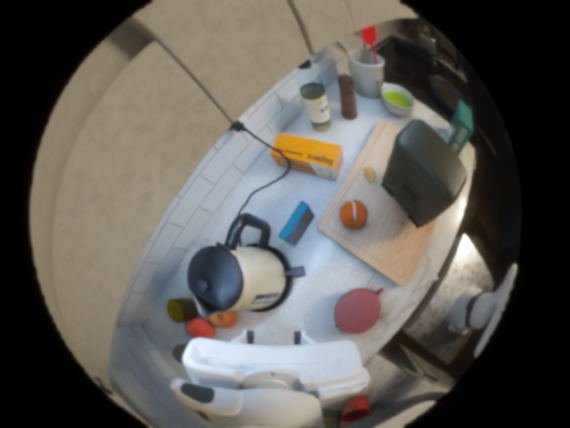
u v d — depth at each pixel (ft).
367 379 0.435
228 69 0.190
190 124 0.210
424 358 2.774
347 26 0.234
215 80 0.190
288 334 1.542
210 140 0.250
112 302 0.237
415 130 0.824
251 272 1.151
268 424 0.208
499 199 2.660
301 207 1.456
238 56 0.183
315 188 1.800
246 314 1.699
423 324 1.389
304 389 0.453
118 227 0.201
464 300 1.110
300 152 1.673
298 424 0.212
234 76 0.204
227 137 1.574
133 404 0.492
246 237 1.885
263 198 1.930
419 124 0.821
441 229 1.327
